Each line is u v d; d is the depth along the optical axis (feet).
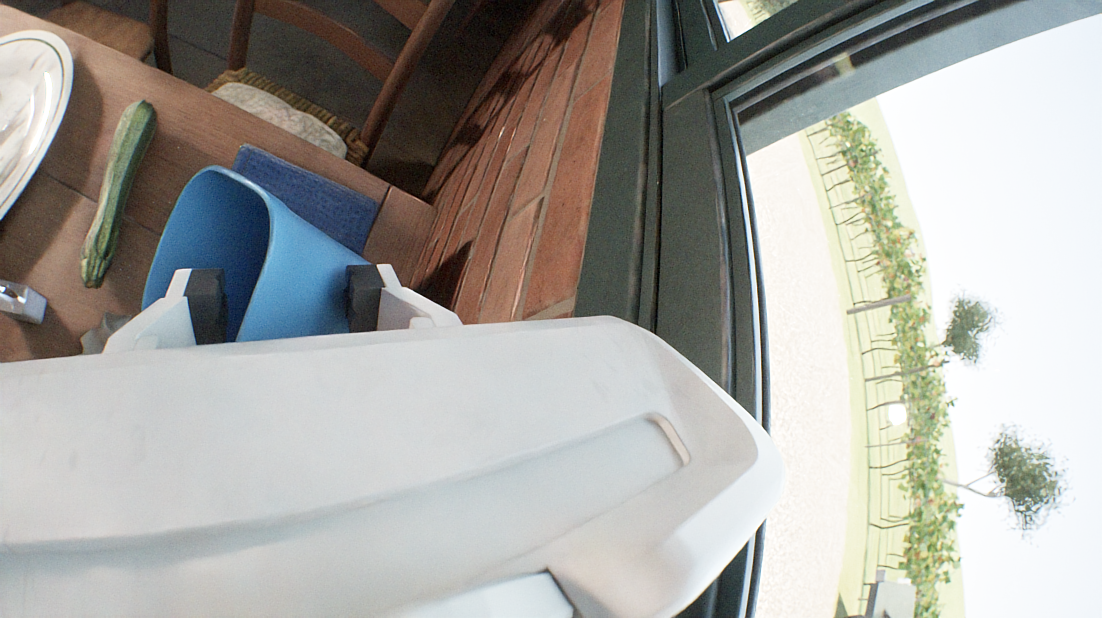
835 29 0.455
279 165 0.853
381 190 1.141
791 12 0.523
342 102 3.382
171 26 1.936
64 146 0.398
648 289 0.567
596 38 1.292
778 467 0.233
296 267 0.281
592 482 0.216
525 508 0.186
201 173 0.260
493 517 0.174
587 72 1.179
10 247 0.280
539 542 0.172
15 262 0.297
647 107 0.764
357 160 2.031
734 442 0.259
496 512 0.177
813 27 0.482
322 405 0.174
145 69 0.576
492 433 0.210
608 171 0.772
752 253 0.499
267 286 0.248
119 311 0.553
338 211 0.976
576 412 0.251
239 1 1.116
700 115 0.640
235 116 0.818
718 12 1.021
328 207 0.951
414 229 1.199
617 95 0.894
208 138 0.757
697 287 0.512
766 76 0.578
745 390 0.425
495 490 0.188
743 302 0.470
